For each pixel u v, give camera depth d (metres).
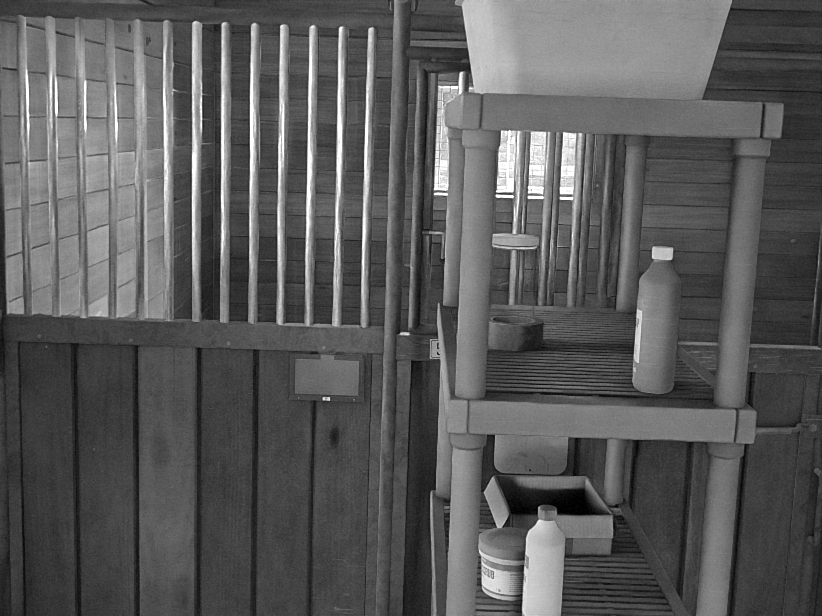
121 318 3.288
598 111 1.569
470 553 1.695
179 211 5.767
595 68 1.755
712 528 1.688
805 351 3.208
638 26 1.735
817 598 3.404
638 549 2.286
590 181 3.143
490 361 1.933
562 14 1.726
